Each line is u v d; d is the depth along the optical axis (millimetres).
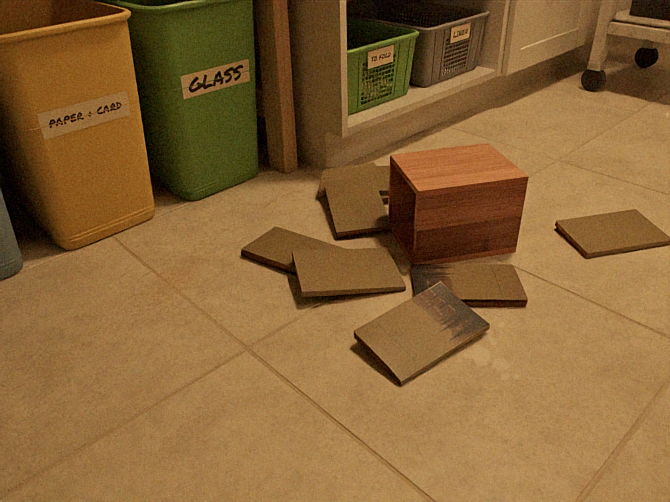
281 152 1315
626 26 1598
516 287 920
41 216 1099
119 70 1000
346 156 1366
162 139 1190
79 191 1046
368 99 1340
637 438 685
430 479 651
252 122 1254
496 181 941
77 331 894
